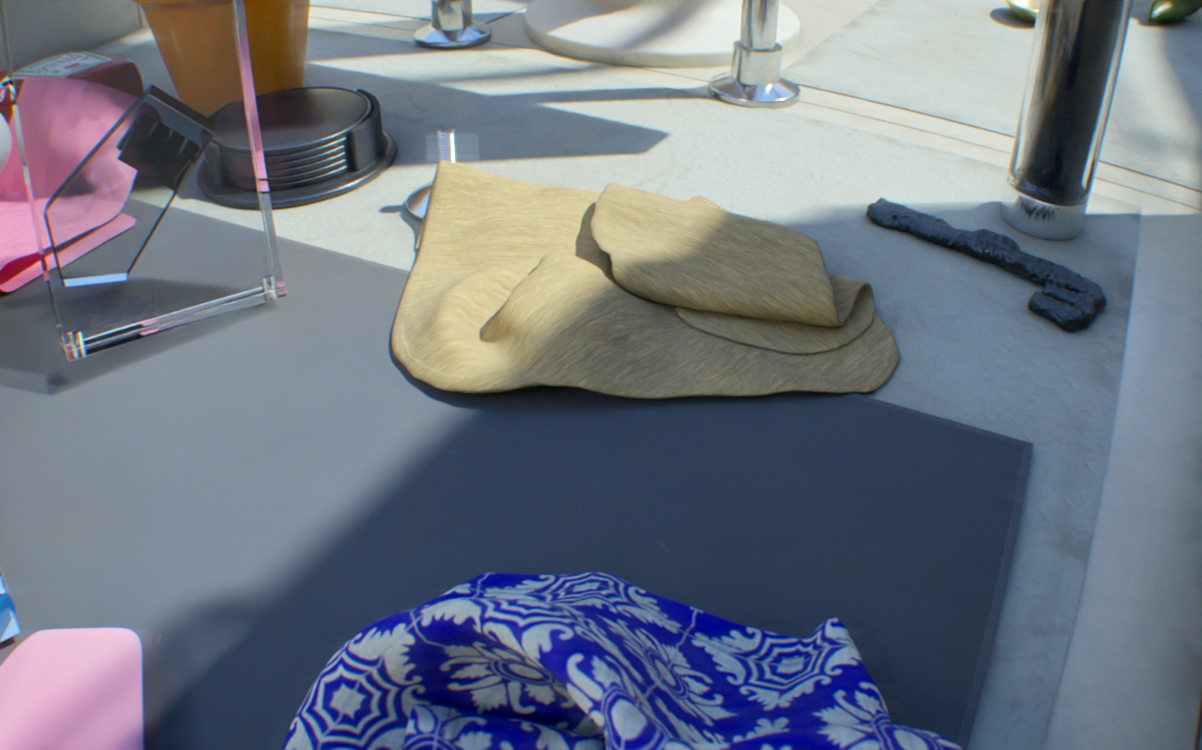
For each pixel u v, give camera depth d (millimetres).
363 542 306
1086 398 380
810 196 524
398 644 225
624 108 624
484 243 462
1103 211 527
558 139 580
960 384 387
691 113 619
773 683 259
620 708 181
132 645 249
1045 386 387
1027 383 388
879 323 418
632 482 332
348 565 297
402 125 600
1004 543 308
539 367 365
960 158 577
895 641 276
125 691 235
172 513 312
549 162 553
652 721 183
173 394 365
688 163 554
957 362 400
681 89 659
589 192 498
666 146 574
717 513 320
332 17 822
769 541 310
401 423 355
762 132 596
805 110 634
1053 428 364
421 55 717
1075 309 421
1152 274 470
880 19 832
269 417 356
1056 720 256
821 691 242
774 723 229
